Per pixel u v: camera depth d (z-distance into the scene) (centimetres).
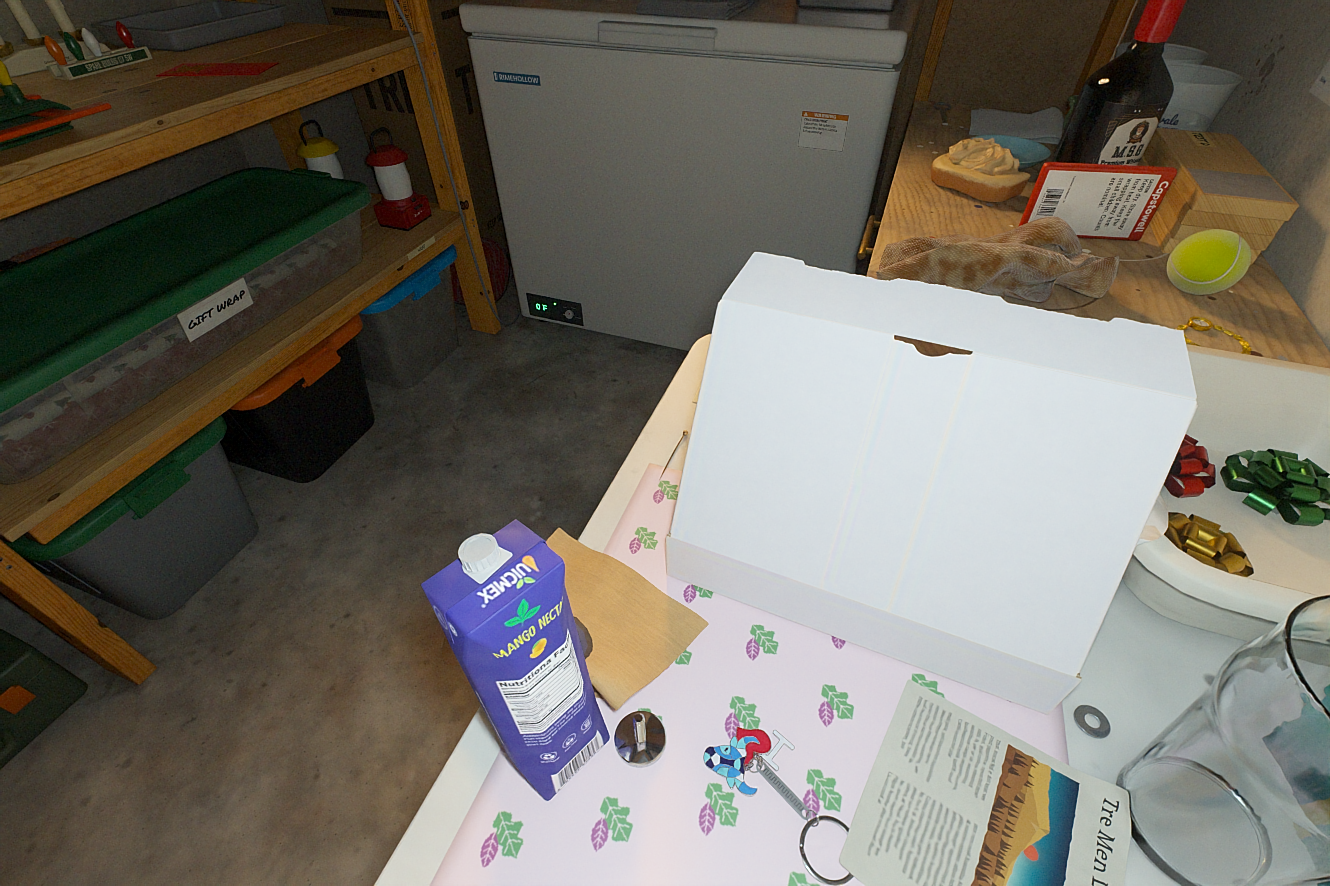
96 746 105.6
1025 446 31.2
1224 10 100.7
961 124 107.3
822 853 30.9
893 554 34.6
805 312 34.0
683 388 57.9
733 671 37.8
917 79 179.2
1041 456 31.0
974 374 31.4
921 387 32.4
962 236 72.1
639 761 33.6
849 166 133.8
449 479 150.3
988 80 173.5
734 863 30.6
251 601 126.0
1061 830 31.4
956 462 32.5
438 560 133.0
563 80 143.6
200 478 119.9
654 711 36.1
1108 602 31.2
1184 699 36.3
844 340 33.4
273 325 128.1
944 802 32.4
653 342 185.4
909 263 64.4
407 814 97.7
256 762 103.5
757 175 142.0
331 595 126.9
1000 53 168.7
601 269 174.8
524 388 175.9
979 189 82.5
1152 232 76.4
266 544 136.5
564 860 30.7
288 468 144.7
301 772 102.3
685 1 124.1
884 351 32.7
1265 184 68.8
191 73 112.4
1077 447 30.4
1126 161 78.9
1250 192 67.2
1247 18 92.5
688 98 136.4
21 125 84.0
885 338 32.6
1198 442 51.3
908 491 33.7
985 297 32.7
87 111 89.3
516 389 175.6
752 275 35.8
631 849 31.1
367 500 145.6
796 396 34.9
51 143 85.8
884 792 32.8
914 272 64.2
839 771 33.6
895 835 31.4
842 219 141.7
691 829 31.7
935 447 32.8
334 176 160.1
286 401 133.7
